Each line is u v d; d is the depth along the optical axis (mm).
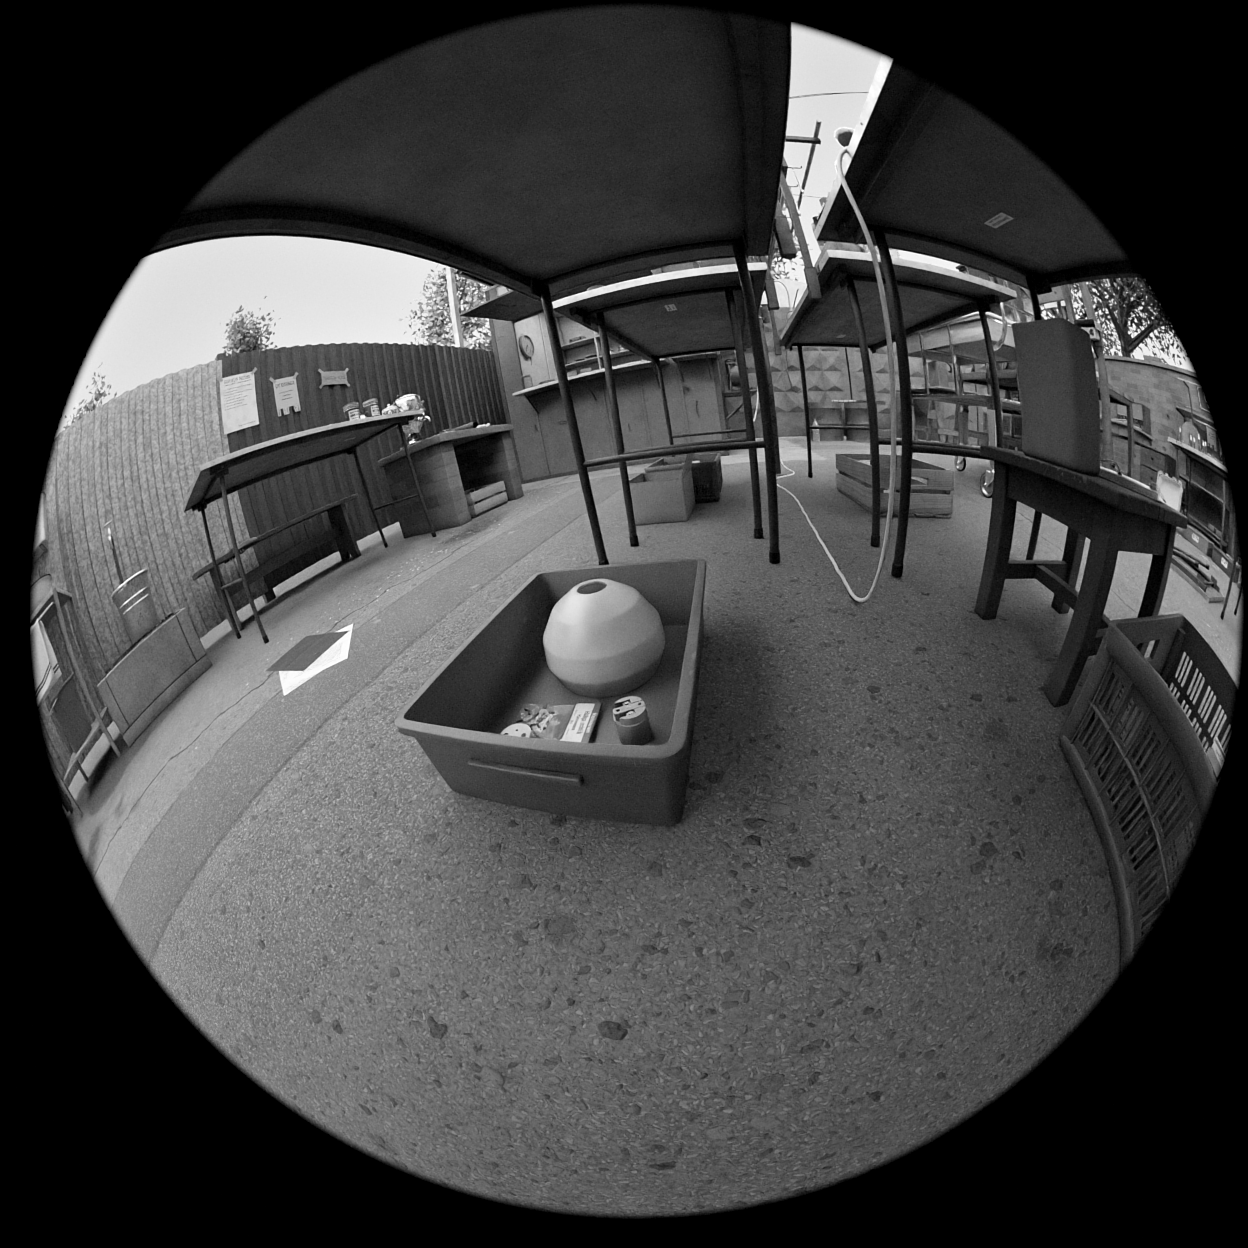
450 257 370
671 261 597
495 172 210
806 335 1291
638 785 293
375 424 1429
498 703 508
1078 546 353
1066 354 147
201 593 1167
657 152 219
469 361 3491
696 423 3167
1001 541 417
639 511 1298
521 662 578
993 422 1000
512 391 3379
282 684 677
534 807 351
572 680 489
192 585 1102
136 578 524
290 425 1673
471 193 240
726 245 489
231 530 806
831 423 4047
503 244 409
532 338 3775
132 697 432
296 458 1333
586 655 470
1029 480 316
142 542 689
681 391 3046
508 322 3005
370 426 1401
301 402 1712
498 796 357
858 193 242
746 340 1340
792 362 4224
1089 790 149
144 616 582
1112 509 155
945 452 520
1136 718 102
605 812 326
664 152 219
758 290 771
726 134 172
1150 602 159
